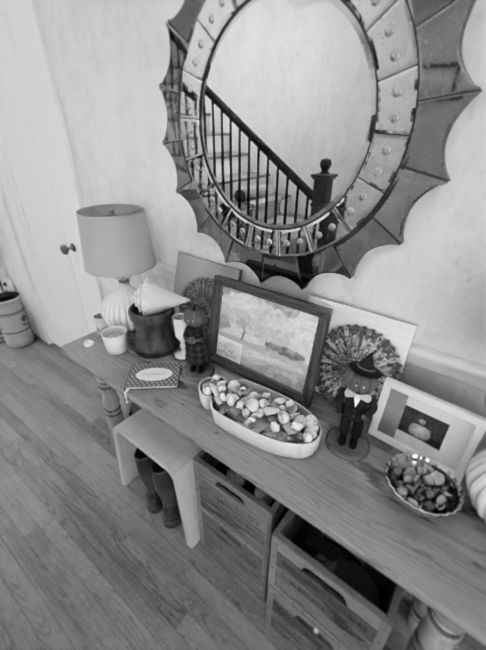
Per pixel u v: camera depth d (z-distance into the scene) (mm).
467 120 694
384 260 896
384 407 902
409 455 813
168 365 1181
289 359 1035
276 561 1001
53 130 1534
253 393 968
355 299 988
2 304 2457
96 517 1518
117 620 1210
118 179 1427
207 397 983
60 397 2176
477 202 734
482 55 648
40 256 2235
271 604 1116
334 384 1016
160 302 1180
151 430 1386
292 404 938
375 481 817
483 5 624
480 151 700
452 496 745
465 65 666
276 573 1027
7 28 1494
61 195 1752
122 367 1191
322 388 1044
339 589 857
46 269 2259
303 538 1159
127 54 1147
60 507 1557
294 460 865
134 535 1452
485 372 833
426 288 860
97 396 2185
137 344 1244
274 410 897
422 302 879
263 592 1233
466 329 842
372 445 908
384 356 935
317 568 881
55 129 1522
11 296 2622
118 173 1412
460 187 741
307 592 958
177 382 1103
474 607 610
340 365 1005
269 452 880
